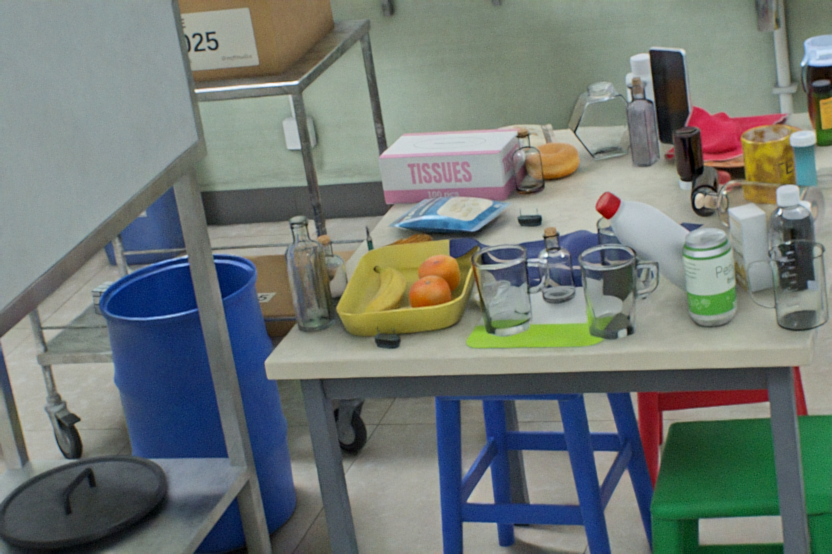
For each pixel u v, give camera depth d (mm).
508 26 5270
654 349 2566
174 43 3327
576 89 5277
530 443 3593
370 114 5490
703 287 2577
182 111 3347
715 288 2575
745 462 2869
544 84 5300
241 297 3761
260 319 3836
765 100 5130
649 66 3338
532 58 5283
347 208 5617
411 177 3259
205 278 3467
